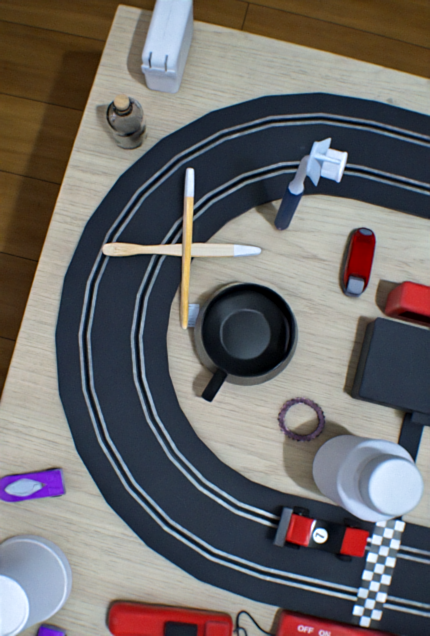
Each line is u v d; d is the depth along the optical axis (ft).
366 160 2.810
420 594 2.637
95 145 2.844
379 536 2.659
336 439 2.613
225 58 2.883
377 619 2.626
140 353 2.731
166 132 2.849
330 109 2.832
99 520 2.693
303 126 2.825
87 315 2.767
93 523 2.692
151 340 2.737
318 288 2.784
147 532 2.663
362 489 2.022
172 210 2.789
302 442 2.723
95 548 2.682
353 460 2.181
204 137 2.820
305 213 2.815
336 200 2.820
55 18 4.807
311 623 2.559
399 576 2.644
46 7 4.817
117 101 2.518
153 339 2.737
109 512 2.696
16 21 4.806
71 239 2.804
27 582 2.287
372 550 2.653
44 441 2.723
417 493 1.977
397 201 2.793
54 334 2.766
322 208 2.817
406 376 2.585
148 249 2.720
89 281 2.759
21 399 2.740
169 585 2.668
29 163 4.697
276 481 2.708
